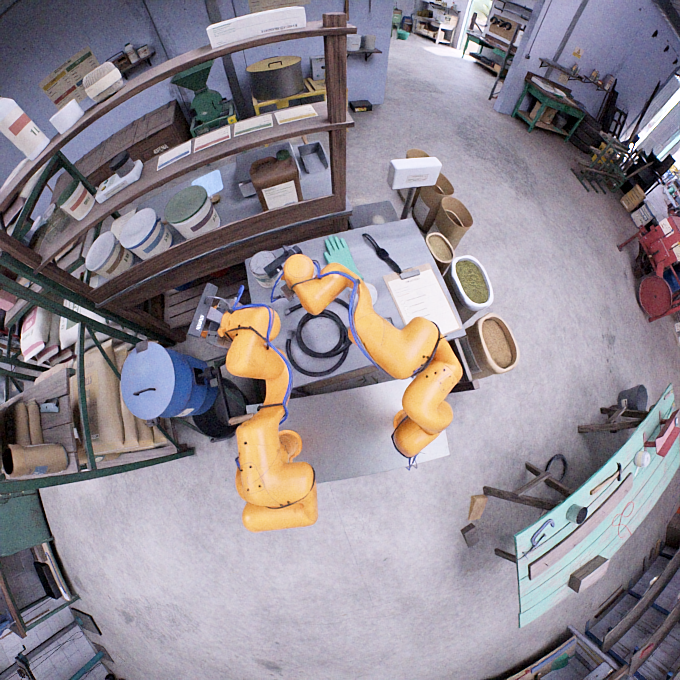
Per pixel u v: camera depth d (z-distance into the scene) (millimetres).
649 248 1500
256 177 810
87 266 803
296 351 955
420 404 521
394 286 1010
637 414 1092
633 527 671
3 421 515
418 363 500
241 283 1661
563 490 986
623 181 2072
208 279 1676
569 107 1917
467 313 1263
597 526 711
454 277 1185
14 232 412
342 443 1042
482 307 1159
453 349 1224
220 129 627
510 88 2200
